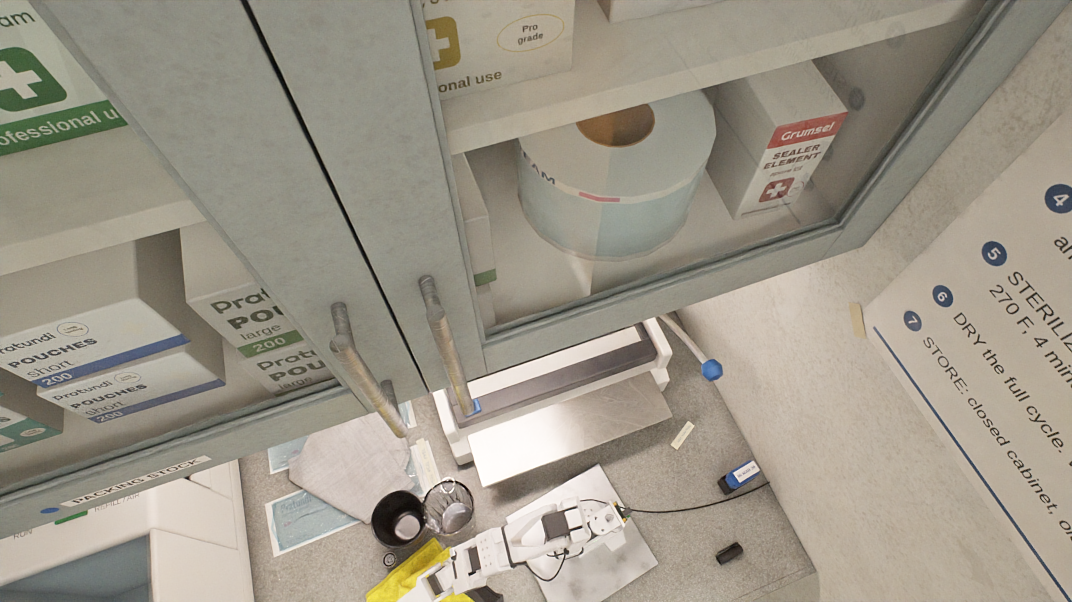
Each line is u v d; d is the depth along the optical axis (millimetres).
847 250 603
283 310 354
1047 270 441
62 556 683
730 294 926
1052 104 404
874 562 774
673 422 1047
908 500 672
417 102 257
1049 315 450
